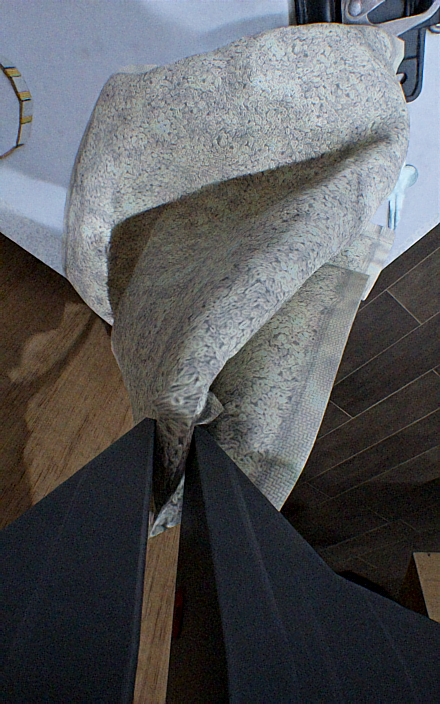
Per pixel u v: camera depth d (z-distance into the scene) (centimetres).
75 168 23.1
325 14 17.2
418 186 22.2
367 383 147.1
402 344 134.6
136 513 5.3
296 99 16.7
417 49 18.1
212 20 18.8
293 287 10.4
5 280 28.2
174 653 5.8
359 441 167.1
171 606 22.2
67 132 22.9
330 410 158.0
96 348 30.2
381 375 143.9
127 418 28.2
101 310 27.7
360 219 13.7
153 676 19.4
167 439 7.8
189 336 9.0
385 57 16.8
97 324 31.8
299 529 217.1
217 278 10.5
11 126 23.0
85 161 21.8
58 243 27.8
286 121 17.2
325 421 162.2
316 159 17.8
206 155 18.8
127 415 28.4
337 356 11.6
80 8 19.0
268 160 18.2
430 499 186.2
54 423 24.3
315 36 15.7
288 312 13.5
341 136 17.1
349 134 17.0
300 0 17.3
